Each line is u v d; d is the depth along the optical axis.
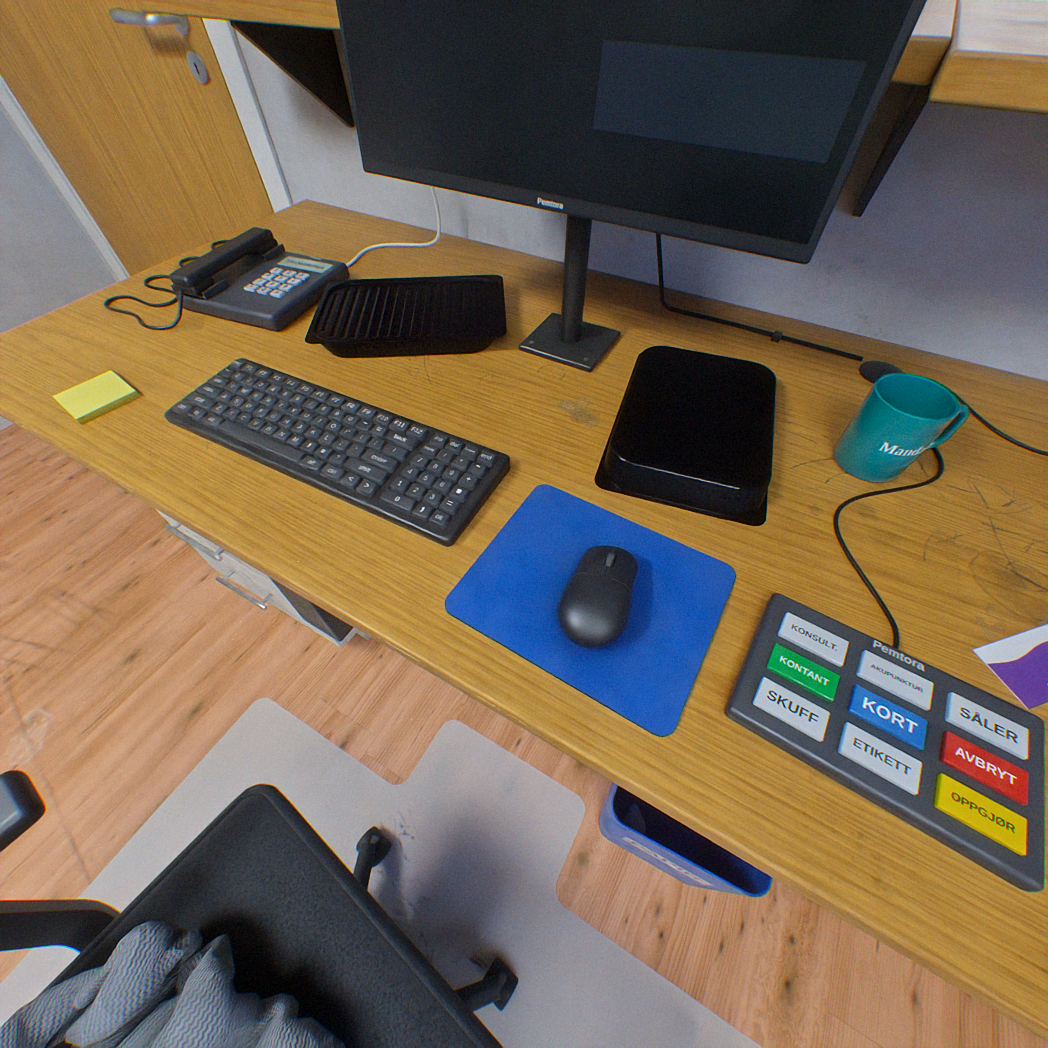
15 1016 0.433
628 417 0.573
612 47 0.412
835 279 0.707
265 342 0.734
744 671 0.395
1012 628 0.437
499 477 0.541
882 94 0.355
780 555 0.488
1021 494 0.536
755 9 0.359
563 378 0.673
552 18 0.420
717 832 0.342
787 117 0.386
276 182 1.095
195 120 1.099
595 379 0.672
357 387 0.663
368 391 0.657
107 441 0.598
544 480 0.553
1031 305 0.622
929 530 0.506
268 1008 0.449
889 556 0.486
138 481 0.556
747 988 0.826
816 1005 0.813
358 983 0.496
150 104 1.133
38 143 1.457
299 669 1.178
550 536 0.499
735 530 0.508
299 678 1.164
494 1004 0.794
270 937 0.514
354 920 0.530
